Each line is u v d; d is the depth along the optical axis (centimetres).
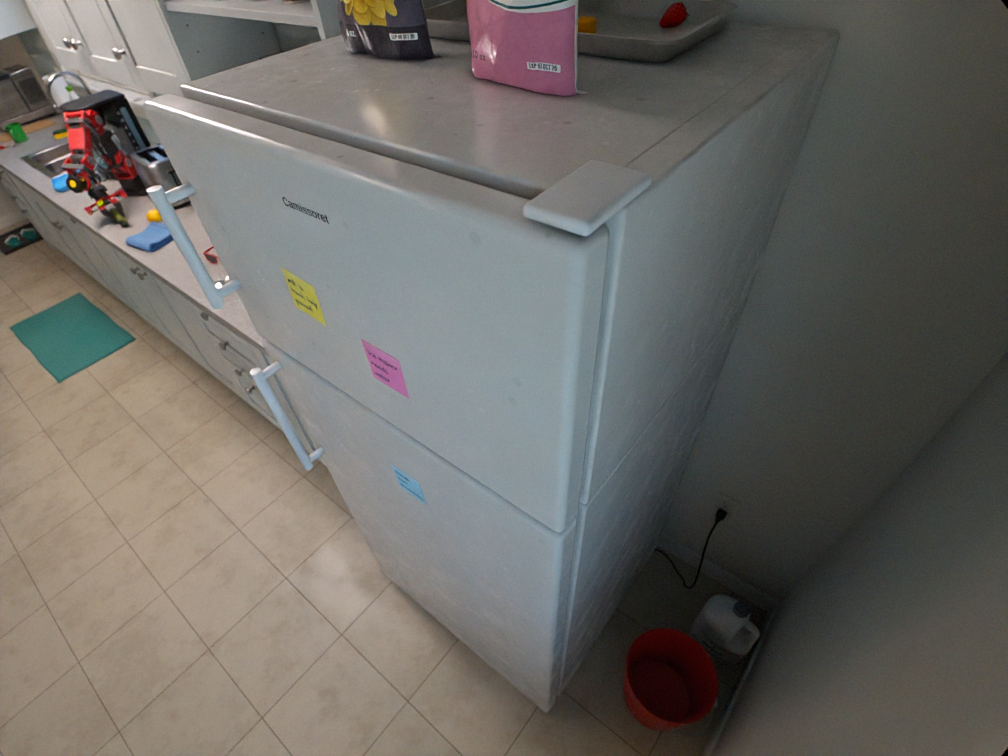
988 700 42.1
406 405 76.1
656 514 144.3
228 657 174.7
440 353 60.0
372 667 169.8
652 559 189.2
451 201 44.1
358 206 52.4
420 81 67.6
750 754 105.0
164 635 181.2
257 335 152.1
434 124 56.0
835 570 120.9
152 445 244.2
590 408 58.6
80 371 286.1
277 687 167.2
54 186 241.6
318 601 186.6
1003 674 42.1
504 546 85.9
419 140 53.0
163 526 212.7
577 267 38.9
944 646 55.3
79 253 309.2
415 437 81.7
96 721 162.7
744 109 53.5
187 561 200.9
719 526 164.0
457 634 166.6
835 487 125.4
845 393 109.0
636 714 149.5
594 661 166.5
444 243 47.0
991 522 60.0
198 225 204.1
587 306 42.7
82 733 160.3
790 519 141.9
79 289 346.6
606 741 151.0
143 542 208.0
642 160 46.2
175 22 132.5
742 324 115.2
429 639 174.9
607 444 67.3
